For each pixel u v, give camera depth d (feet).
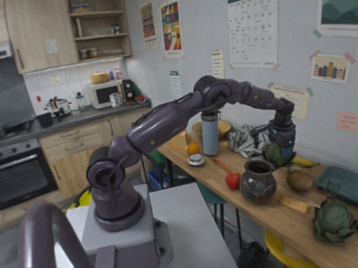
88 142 6.513
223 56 3.810
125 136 1.435
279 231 1.922
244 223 4.888
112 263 1.244
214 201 3.592
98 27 7.205
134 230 1.488
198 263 1.767
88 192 5.335
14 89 6.241
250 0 2.950
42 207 0.538
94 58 6.871
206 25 3.902
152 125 1.384
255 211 2.205
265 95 1.732
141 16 5.915
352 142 2.407
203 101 1.446
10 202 5.475
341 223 1.559
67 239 0.795
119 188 1.472
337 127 2.515
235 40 3.453
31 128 5.746
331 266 1.497
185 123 1.477
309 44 2.486
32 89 6.584
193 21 4.165
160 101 6.631
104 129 6.701
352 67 2.154
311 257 1.655
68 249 0.811
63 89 7.194
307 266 2.292
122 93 7.152
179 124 1.446
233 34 3.442
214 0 3.524
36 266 0.347
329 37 2.255
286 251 2.532
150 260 1.533
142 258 1.503
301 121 2.937
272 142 2.482
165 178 7.564
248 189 2.191
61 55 5.979
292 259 2.419
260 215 2.144
